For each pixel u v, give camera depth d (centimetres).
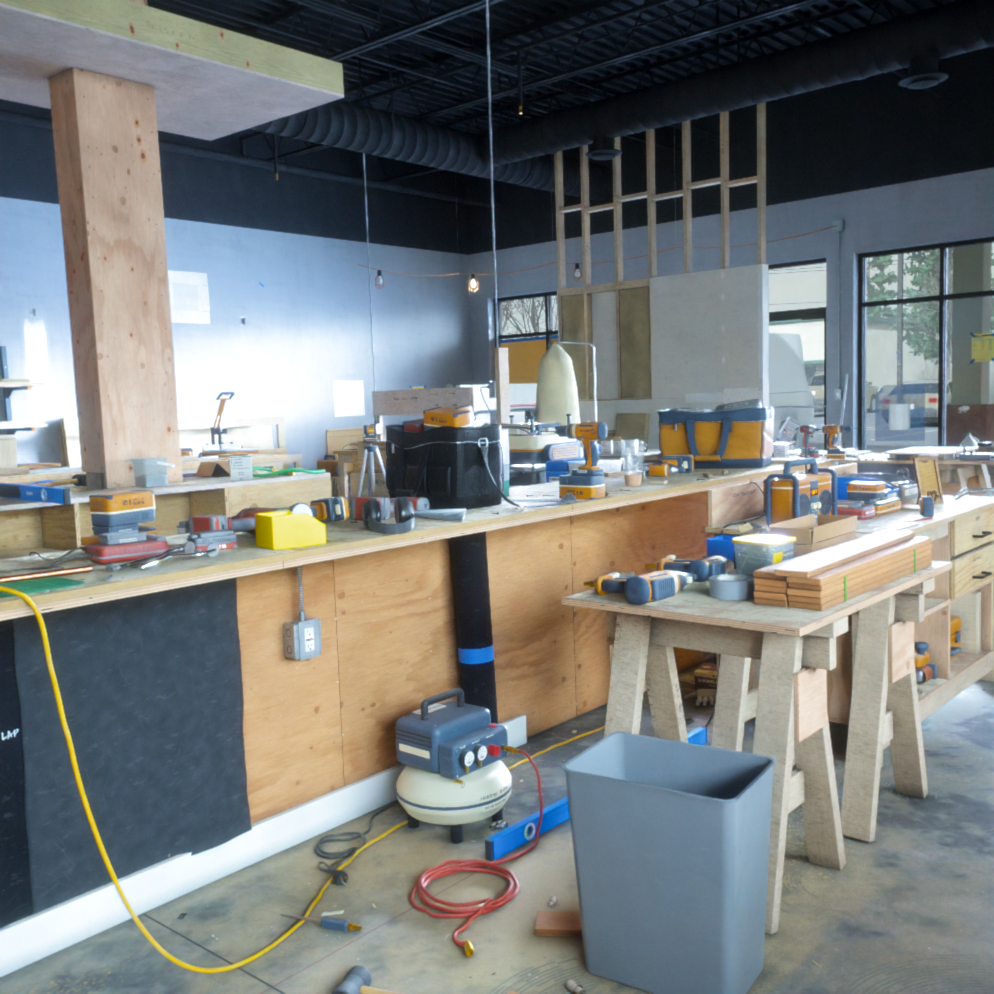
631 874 224.1
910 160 1054.9
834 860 279.6
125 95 452.8
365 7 845.3
